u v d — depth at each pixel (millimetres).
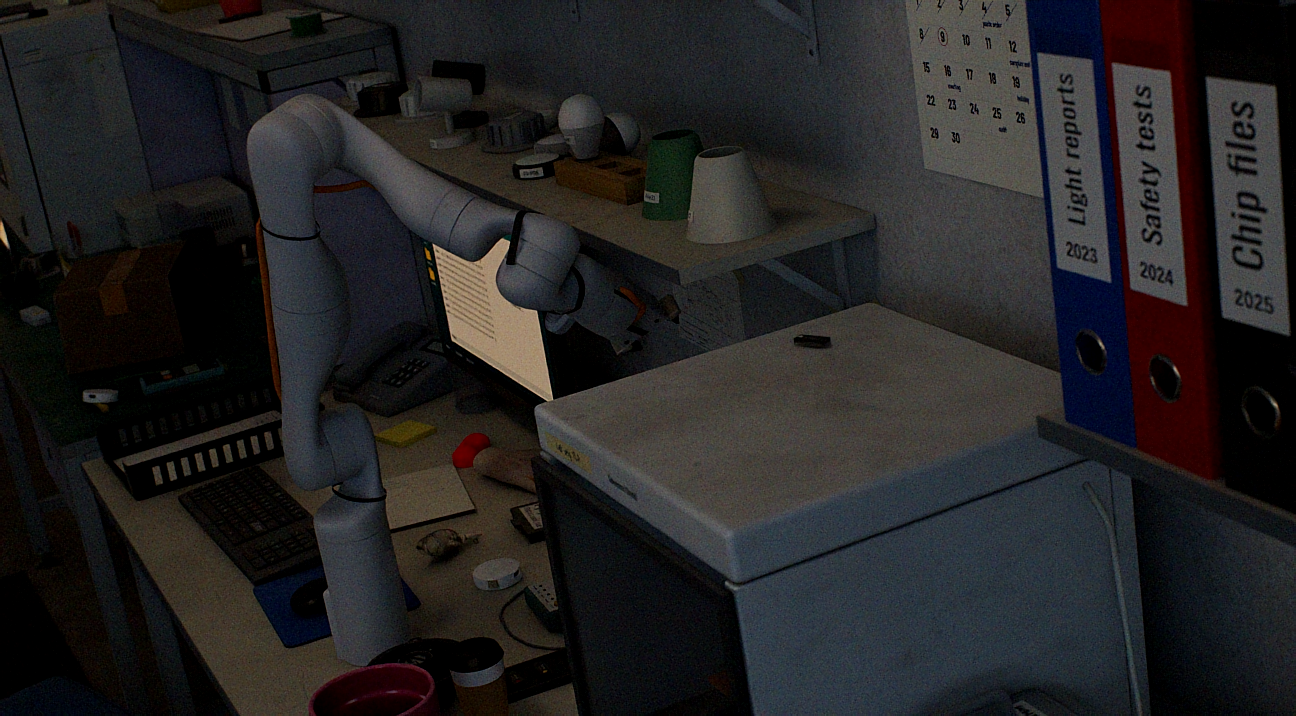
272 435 3257
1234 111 1154
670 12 2512
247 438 3237
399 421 3351
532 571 2672
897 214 2129
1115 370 1335
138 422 3404
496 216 2114
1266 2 1187
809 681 1628
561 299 2144
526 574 2666
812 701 1634
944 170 2009
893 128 2087
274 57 3496
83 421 3601
